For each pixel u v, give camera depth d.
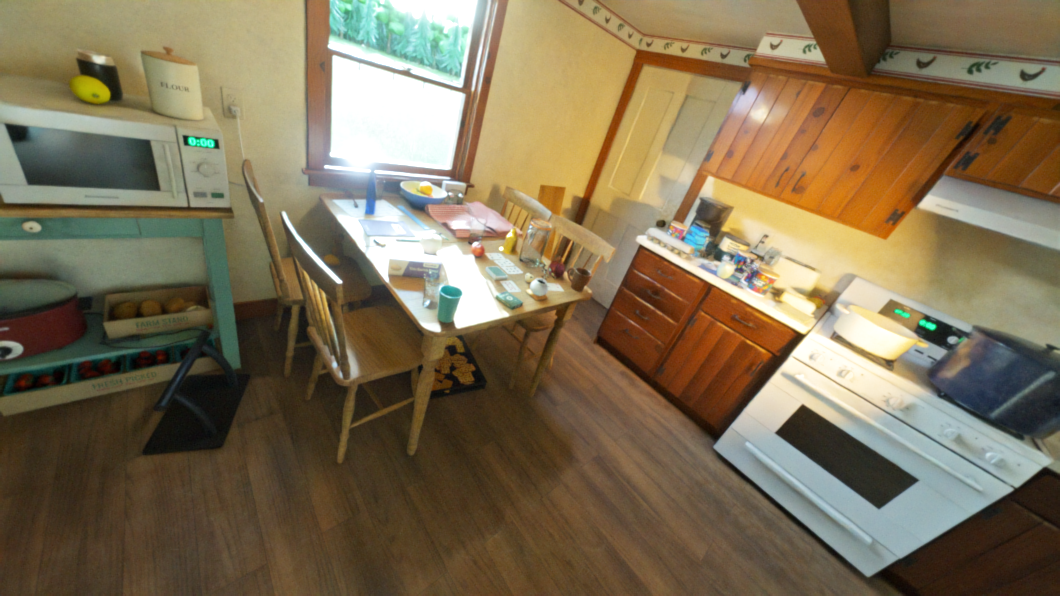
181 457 1.296
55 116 0.959
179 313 1.495
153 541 1.087
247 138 1.551
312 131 1.673
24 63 1.121
